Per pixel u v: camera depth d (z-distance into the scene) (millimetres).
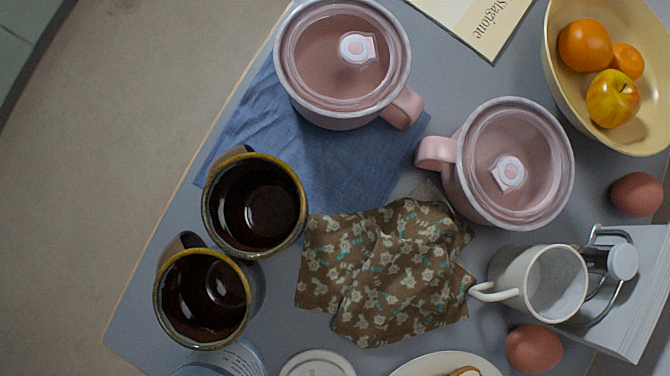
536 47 464
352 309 407
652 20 394
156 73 1241
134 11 1261
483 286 419
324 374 419
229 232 364
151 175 1213
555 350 380
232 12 1255
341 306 418
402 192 451
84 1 1270
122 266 1191
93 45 1254
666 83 405
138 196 1209
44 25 1122
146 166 1216
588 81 452
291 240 320
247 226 440
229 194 396
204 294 433
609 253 332
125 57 1247
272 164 337
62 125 1231
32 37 1100
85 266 1192
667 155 451
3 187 1216
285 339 439
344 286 437
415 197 448
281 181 438
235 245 338
